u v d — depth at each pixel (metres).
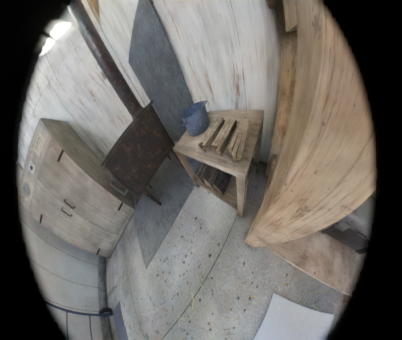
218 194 0.663
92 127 0.944
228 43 0.318
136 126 0.648
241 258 0.460
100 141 1.104
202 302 0.409
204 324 0.326
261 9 0.132
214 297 0.403
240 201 0.426
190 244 0.662
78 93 0.610
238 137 0.333
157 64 0.624
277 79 0.283
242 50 0.305
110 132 1.209
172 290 0.514
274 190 0.088
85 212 0.680
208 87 0.595
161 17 0.332
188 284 0.504
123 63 0.951
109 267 0.898
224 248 0.541
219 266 0.495
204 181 0.736
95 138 1.025
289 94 0.228
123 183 0.665
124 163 0.641
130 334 0.328
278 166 0.097
